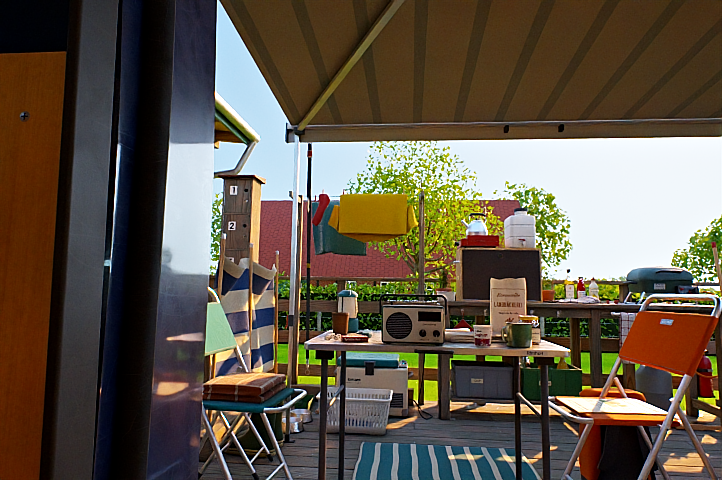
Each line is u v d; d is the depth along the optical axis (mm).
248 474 2298
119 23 308
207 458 2453
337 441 2824
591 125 2855
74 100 229
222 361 2909
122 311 285
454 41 2080
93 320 243
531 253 3534
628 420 1646
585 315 3332
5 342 266
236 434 2514
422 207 3807
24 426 259
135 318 286
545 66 2264
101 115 248
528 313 3370
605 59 2191
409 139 2955
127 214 290
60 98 280
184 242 363
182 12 357
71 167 227
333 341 1729
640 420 1646
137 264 289
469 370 3376
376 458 2537
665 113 2711
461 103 2650
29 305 267
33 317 266
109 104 255
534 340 1736
